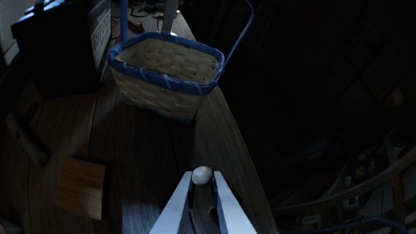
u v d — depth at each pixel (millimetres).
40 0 52
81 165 145
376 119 961
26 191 70
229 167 252
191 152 248
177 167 231
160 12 638
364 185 236
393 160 156
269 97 2098
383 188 317
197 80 310
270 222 198
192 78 310
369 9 648
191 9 1825
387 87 743
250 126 1577
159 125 260
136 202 166
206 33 2248
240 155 275
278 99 2167
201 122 295
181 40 270
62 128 177
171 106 211
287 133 1728
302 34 2062
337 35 1408
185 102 201
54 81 169
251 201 219
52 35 109
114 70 181
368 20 760
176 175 214
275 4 1795
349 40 1124
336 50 1453
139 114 259
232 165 256
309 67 2075
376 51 780
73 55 161
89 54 181
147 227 148
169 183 202
